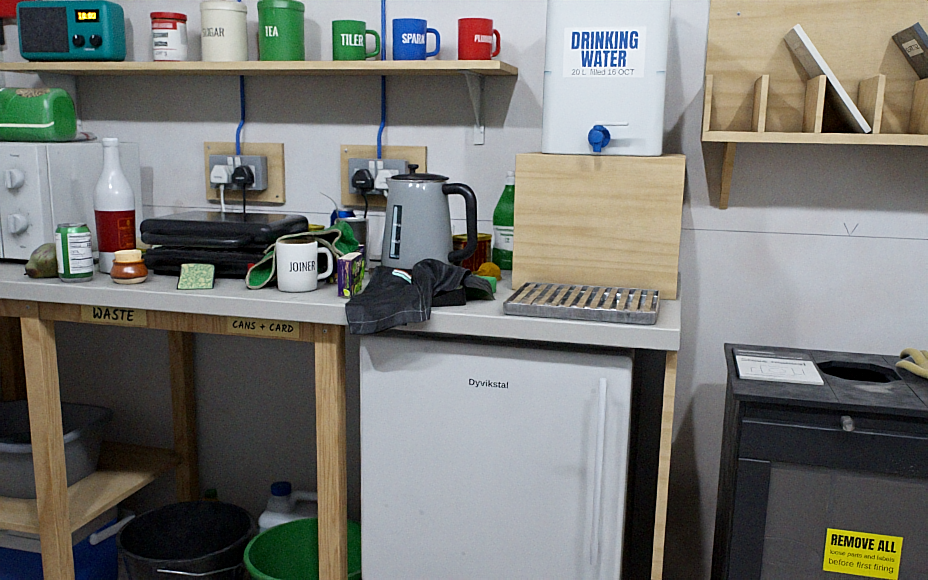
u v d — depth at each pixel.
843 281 1.853
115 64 1.982
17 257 1.859
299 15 1.937
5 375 2.404
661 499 1.450
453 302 1.506
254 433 2.312
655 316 1.381
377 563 1.624
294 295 1.581
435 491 1.563
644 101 1.548
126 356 2.371
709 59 1.824
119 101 2.224
